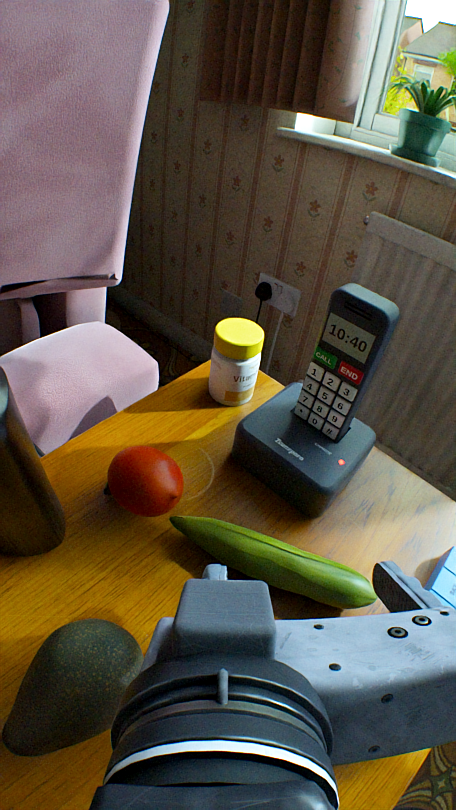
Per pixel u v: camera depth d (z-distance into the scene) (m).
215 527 0.277
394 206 0.723
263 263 1.048
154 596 0.255
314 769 0.061
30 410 0.365
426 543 0.312
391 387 0.882
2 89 0.224
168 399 0.412
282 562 0.257
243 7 0.567
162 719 0.074
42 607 0.233
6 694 0.181
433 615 0.128
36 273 0.358
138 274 1.506
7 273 0.336
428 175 0.618
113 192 0.356
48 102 0.256
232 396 0.404
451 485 0.881
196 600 0.113
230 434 0.386
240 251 1.084
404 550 0.306
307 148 0.784
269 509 0.326
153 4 0.240
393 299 0.780
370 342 0.264
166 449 0.361
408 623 0.125
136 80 0.289
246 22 0.596
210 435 0.381
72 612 0.235
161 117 1.016
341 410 0.311
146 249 1.390
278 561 0.258
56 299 0.492
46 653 0.167
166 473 0.266
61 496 0.305
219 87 0.762
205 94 0.761
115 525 0.294
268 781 0.055
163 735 0.066
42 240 0.340
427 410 0.844
